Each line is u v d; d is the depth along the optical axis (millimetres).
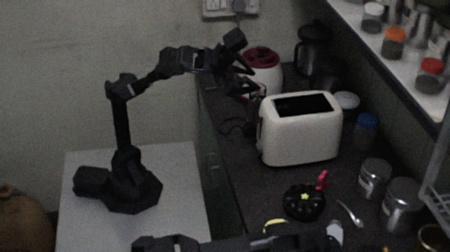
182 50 1140
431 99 1149
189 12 1978
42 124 2144
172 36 2027
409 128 1630
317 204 1471
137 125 2258
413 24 1313
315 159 1667
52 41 1923
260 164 1685
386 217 1441
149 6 1926
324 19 2128
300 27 2058
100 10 1891
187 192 1694
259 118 1611
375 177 1499
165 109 2238
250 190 1589
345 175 1647
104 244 1513
